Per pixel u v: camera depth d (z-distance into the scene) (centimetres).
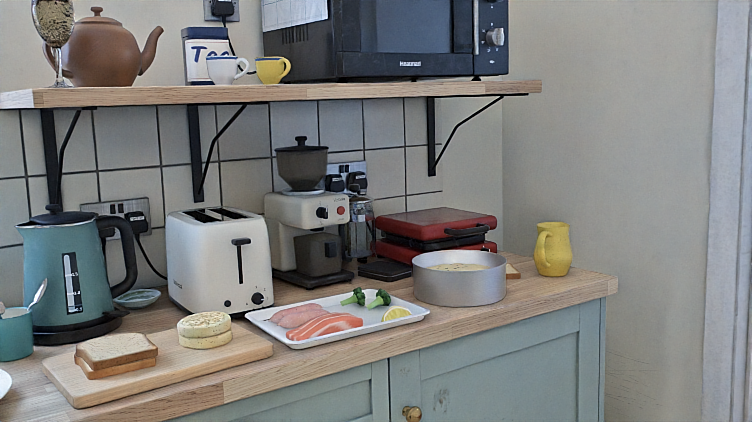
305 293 156.4
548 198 210.6
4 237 145.4
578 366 162.3
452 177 213.5
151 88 118.5
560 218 207.6
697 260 173.6
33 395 105.7
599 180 194.8
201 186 165.1
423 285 146.2
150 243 162.6
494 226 180.1
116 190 157.1
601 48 189.6
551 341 157.0
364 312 141.1
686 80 170.8
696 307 175.2
